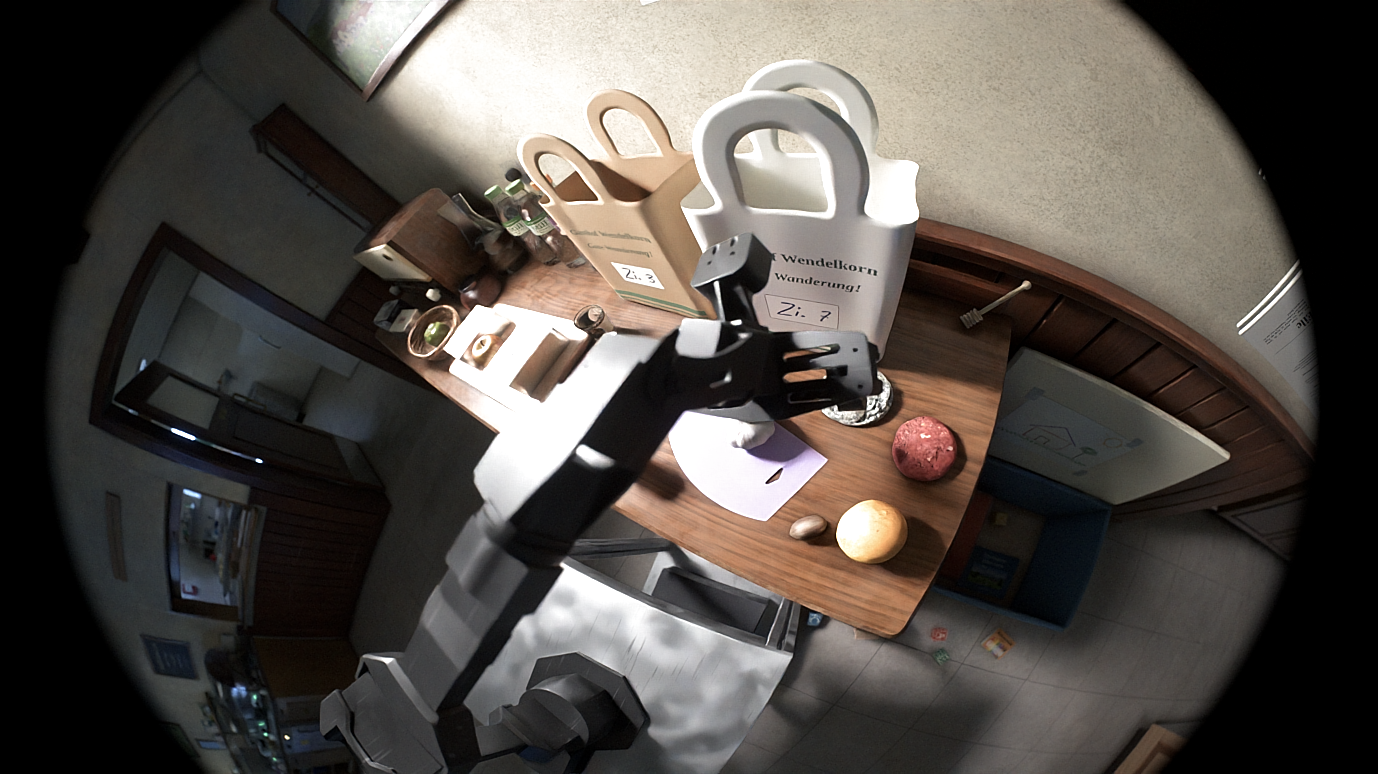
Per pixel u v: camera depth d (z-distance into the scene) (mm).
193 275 1514
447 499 1749
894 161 227
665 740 335
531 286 711
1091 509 550
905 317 411
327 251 1117
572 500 146
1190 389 186
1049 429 484
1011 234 288
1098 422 377
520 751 226
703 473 418
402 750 86
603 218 358
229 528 1684
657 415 154
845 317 337
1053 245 256
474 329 606
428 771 79
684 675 380
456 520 1666
